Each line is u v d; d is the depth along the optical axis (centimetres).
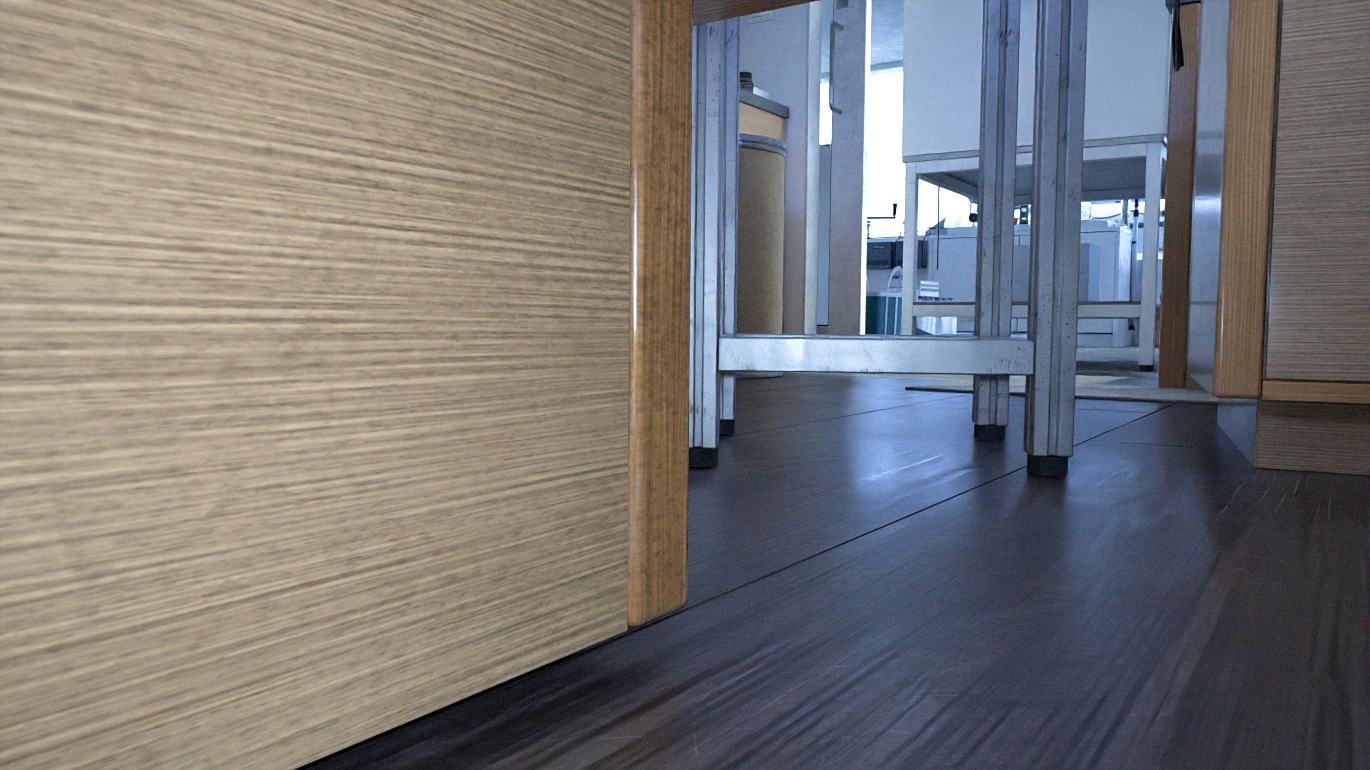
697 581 58.5
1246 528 75.0
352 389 30.9
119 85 24.8
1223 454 117.8
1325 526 76.0
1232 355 103.3
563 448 39.3
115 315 24.9
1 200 22.7
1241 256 102.4
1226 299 103.2
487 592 36.2
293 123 28.8
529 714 38.6
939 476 99.2
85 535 24.6
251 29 27.6
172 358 26.2
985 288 127.6
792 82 353.9
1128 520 77.7
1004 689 41.7
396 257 32.1
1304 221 99.6
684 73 44.5
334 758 34.8
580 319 39.9
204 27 26.5
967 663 44.8
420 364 33.1
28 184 23.2
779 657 45.4
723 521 76.1
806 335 131.0
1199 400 192.9
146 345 25.6
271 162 28.3
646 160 42.4
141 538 25.7
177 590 26.6
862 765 34.4
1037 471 99.6
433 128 33.2
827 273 419.9
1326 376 99.4
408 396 32.8
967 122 351.3
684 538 46.1
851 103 353.2
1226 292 103.2
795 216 355.8
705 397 102.7
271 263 28.5
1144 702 40.3
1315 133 98.7
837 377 274.5
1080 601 55.0
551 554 39.0
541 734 36.8
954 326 620.8
